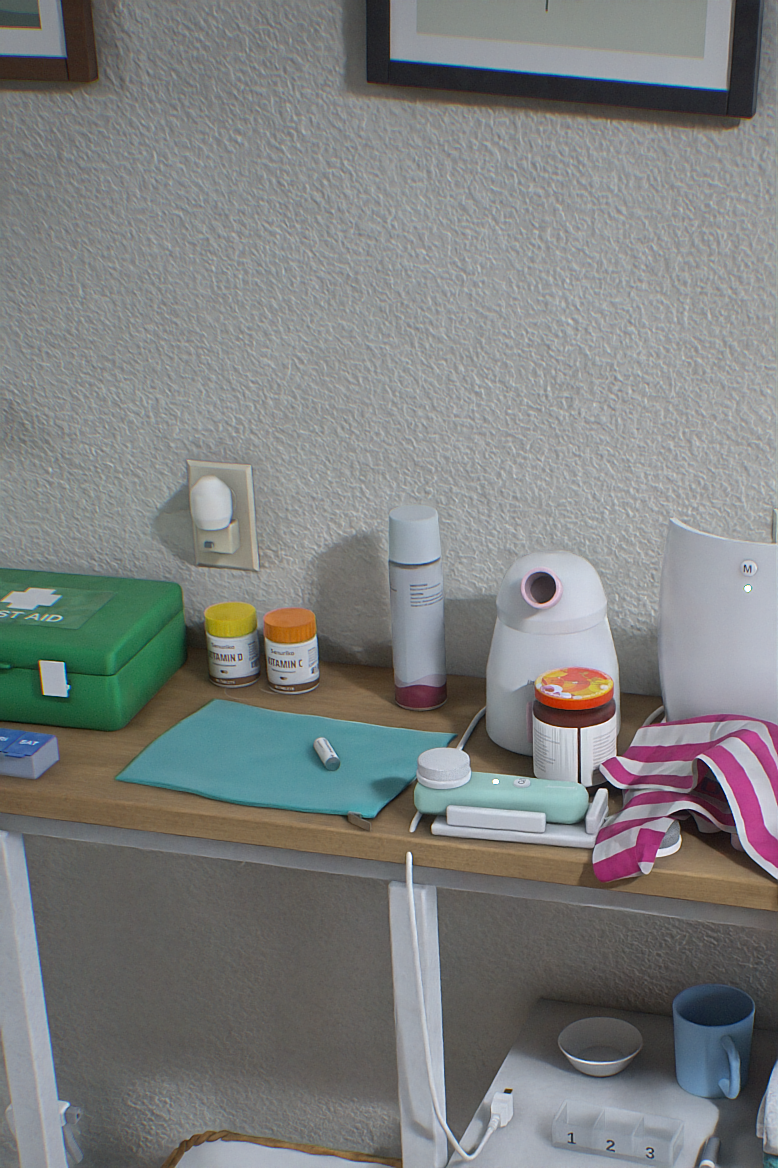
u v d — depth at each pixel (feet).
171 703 7.676
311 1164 8.808
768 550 6.804
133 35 7.161
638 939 8.150
